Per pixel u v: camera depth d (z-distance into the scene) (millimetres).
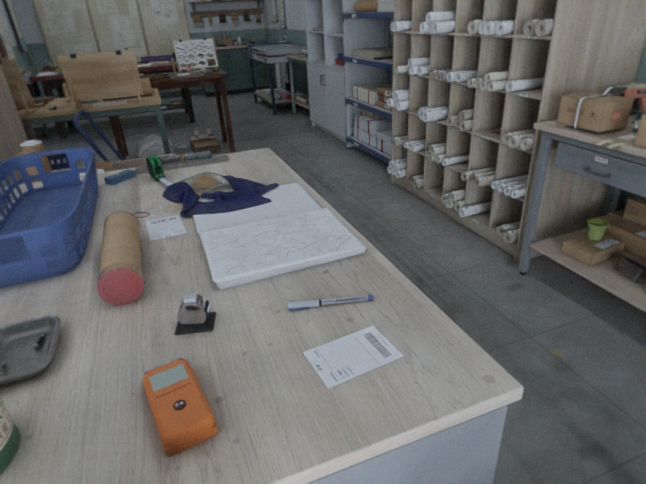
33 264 842
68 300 794
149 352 659
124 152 4984
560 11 1959
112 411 562
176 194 1228
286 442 509
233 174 1381
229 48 8131
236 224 1030
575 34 2039
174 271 867
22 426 548
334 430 520
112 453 507
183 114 7006
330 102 5019
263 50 6392
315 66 5225
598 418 1579
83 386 604
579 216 2580
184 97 6963
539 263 2525
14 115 2361
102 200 1235
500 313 2138
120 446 515
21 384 613
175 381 567
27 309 776
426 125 3109
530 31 2076
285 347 654
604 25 2077
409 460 538
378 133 4147
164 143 3115
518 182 2501
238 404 562
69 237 1023
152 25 7968
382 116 3902
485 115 2642
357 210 3319
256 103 7551
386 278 806
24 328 708
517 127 2454
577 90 2181
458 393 560
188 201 1153
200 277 842
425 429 523
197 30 8307
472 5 2585
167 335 692
